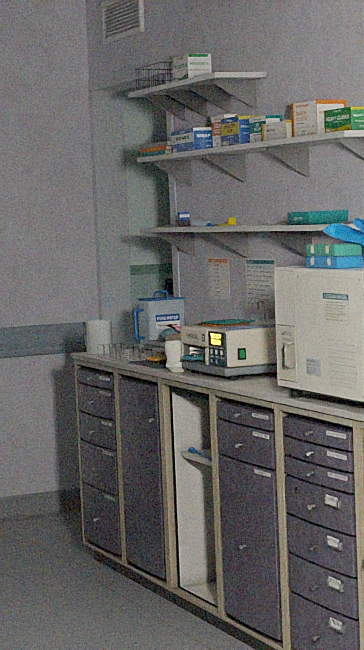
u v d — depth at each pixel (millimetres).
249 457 5005
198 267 6615
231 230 5783
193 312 6697
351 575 4439
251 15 5980
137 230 7859
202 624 5555
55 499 7759
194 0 6466
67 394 7758
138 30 7005
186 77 6193
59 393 7741
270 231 5572
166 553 5763
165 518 5749
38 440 7710
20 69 7575
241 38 6076
